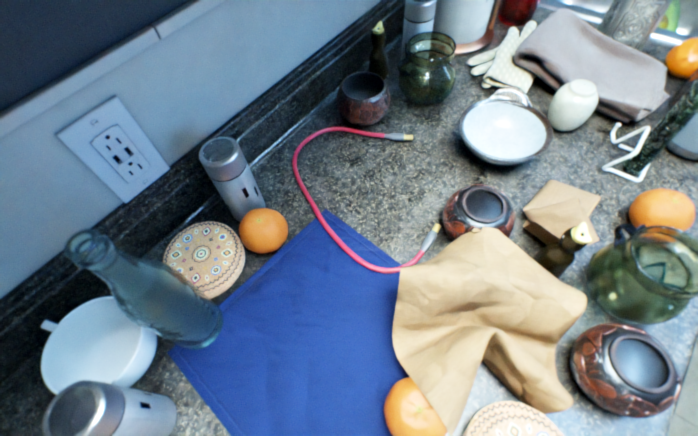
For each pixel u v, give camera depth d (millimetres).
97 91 358
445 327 413
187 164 484
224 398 396
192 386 406
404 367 374
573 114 524
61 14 311
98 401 286
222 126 506
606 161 531
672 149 521
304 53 564
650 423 357
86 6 322
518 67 616
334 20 581
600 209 489
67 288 427
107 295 470
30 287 398
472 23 655
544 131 514
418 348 396
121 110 381
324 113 629
